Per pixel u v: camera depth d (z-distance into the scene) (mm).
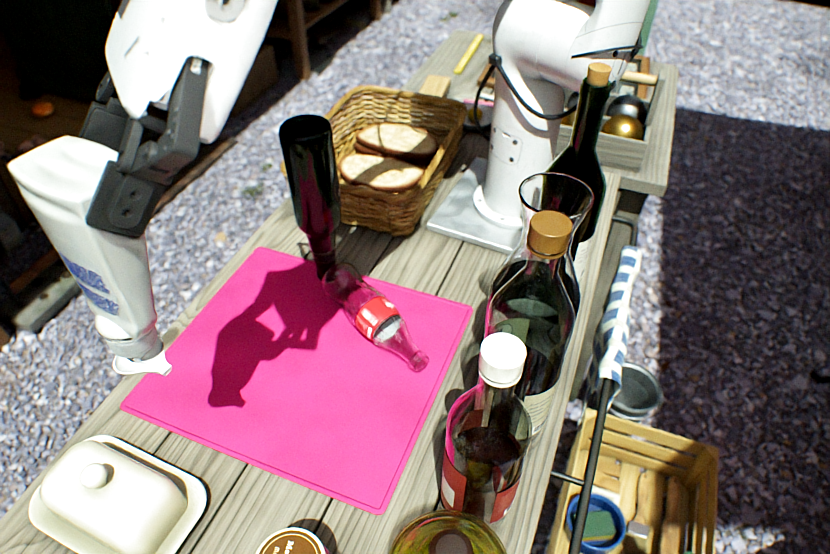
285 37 2778
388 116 1040
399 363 684
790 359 1651
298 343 705
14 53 2770
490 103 1172
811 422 1486
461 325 727
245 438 611
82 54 2572
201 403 642
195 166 2302
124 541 487
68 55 2616
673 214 2144
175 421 625
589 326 1325
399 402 645
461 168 982
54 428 1472
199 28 259
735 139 2532
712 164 2381
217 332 717
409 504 562
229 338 710
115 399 646
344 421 627
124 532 487
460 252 829
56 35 2558
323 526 546
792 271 1919
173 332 718
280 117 2624
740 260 1963
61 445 1440
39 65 2752
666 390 1568
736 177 2316
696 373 1606
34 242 2001
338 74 2964
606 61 623
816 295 1832
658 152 1062
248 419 628
